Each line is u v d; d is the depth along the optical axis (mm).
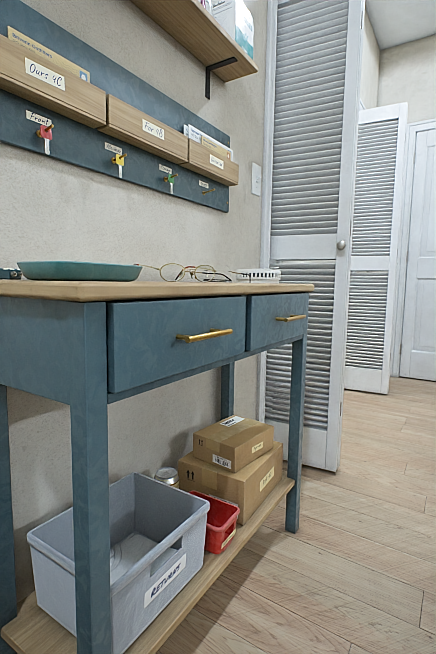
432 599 956
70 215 783
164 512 863
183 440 1179
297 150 1524
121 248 906
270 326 894
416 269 3096
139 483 904
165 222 1033
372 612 915
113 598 579
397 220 2554
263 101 1459
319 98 1477
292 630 864
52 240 752
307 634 855
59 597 655
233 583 996
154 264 1008
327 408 1559
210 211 1211
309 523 1250
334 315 1509
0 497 644
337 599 951
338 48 1419
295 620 890
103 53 822
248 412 1548
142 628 651
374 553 1115
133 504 912
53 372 509
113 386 495
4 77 605
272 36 1447
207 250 1213
